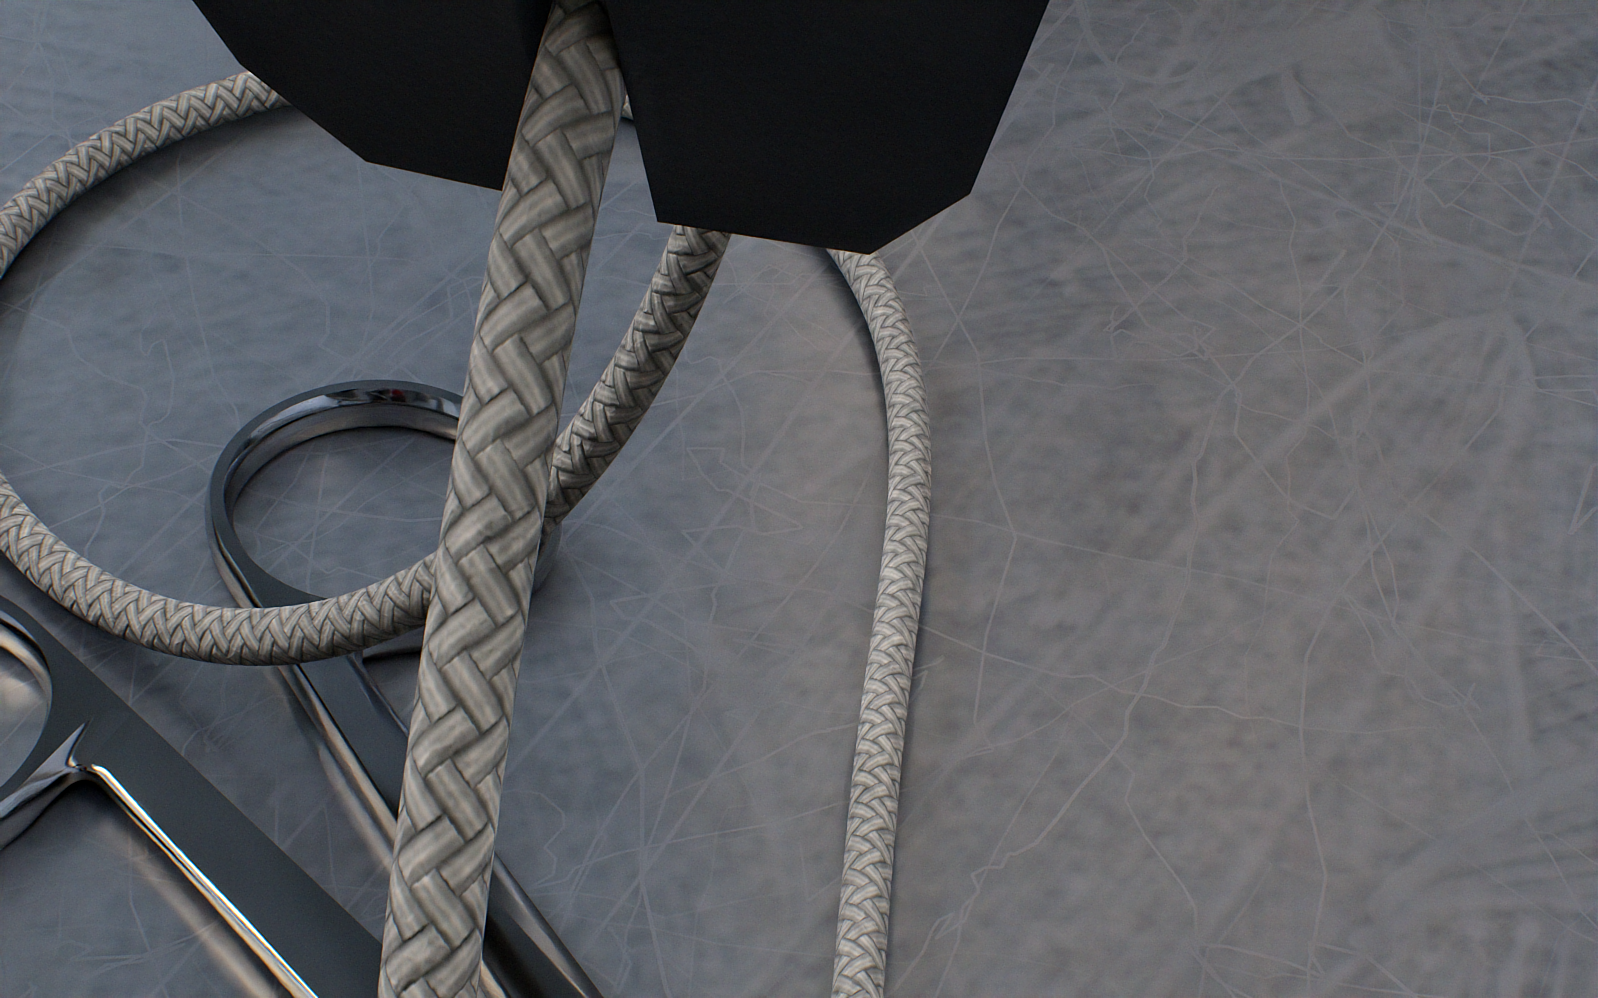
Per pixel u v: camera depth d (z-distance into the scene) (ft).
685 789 0.813
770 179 0.415
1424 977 0.759
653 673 0.851
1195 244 1.032
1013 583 0.884
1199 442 0.941
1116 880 0.786
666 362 0.715
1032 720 0.836
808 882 0.785
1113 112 1.103
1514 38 1.151
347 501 0.913
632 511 0.911
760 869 0.789
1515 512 0.913
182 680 0.847
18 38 1.142
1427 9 1.169
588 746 0.826
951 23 0.379
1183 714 0.839
